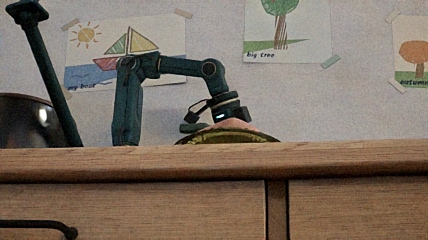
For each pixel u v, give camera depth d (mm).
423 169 873
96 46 1779
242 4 1802
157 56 1537
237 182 894
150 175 898
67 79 1740
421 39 1703
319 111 1634
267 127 1627
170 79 1709
